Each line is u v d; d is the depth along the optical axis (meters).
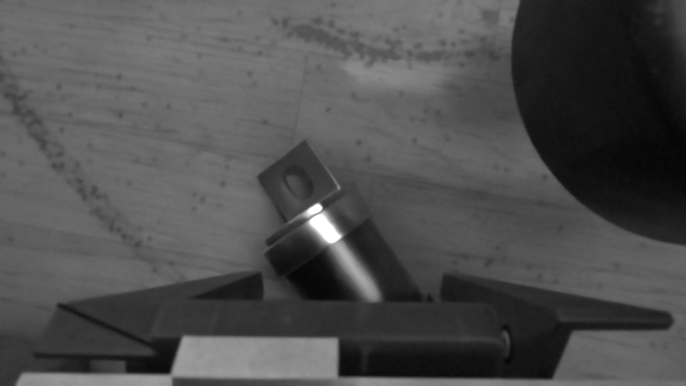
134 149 0.202
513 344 0.106
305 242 0.160
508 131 0.198
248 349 0.074
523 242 0.197
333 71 0.200
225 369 0.071
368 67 0.200
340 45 0.200
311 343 0.075
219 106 0.201
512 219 0.197
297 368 0.071
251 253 0.200
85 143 0.202
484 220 0.198
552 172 0.124
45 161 0.203
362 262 0.163
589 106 0.091
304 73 0.200
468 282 0.145
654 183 0.087
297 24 0.201
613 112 0.085
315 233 0.160
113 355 0.078
